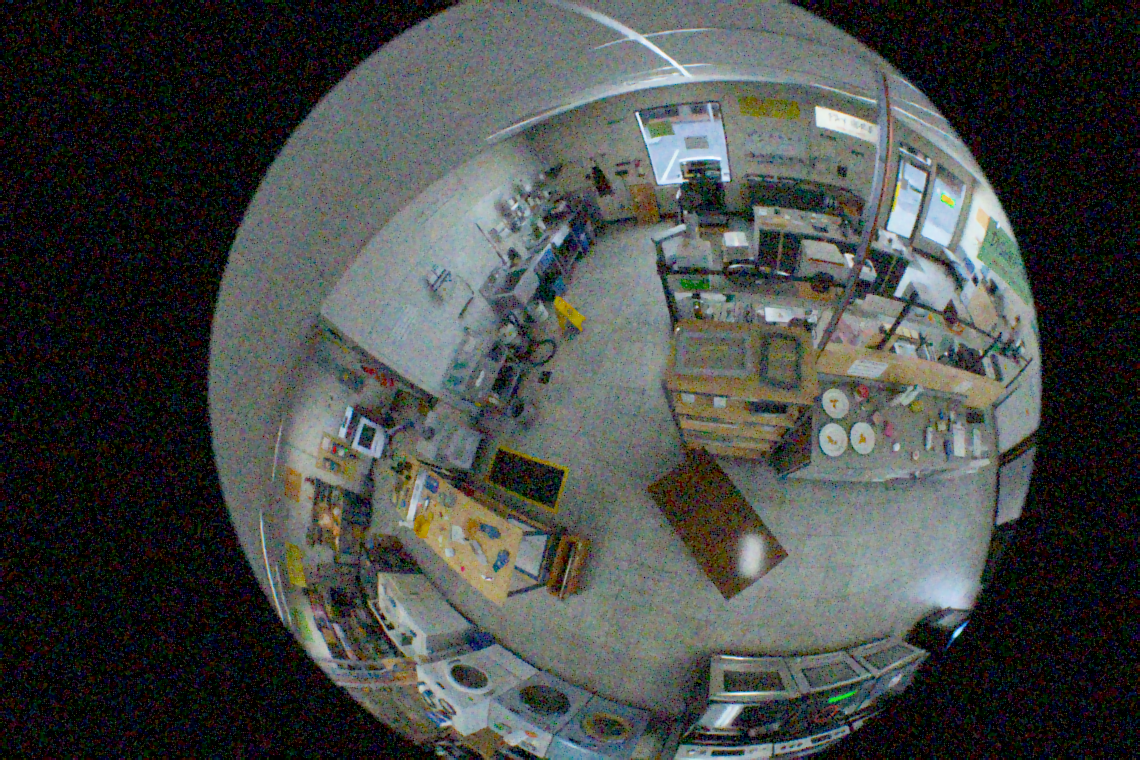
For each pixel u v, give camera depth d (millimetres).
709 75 1138
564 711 910
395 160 353
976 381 596
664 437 2649
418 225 2095
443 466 3389
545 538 2253
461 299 3035
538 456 2979
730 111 2232
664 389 1300
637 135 3120
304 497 2002
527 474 2902
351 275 1475
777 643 1246
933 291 2029
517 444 3151
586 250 4709
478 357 2801
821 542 1637
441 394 2932
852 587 1239
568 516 2527
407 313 2298
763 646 1281
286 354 562
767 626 1398
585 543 2245
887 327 1448
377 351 1989
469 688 788
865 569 1269
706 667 1235
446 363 2965
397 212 1645
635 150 3426
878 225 2684
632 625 1780
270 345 243
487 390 2975
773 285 1230
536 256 3599
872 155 1557
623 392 3045
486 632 1911
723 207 3581
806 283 1045
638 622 1785
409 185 920
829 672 636
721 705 614
